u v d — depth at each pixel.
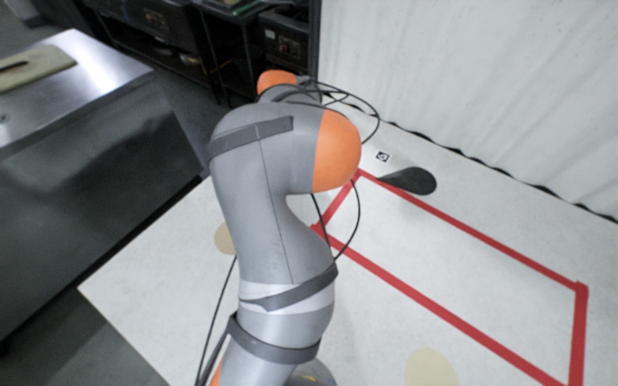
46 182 1.073
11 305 1.183
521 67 0.841
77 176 1.162
